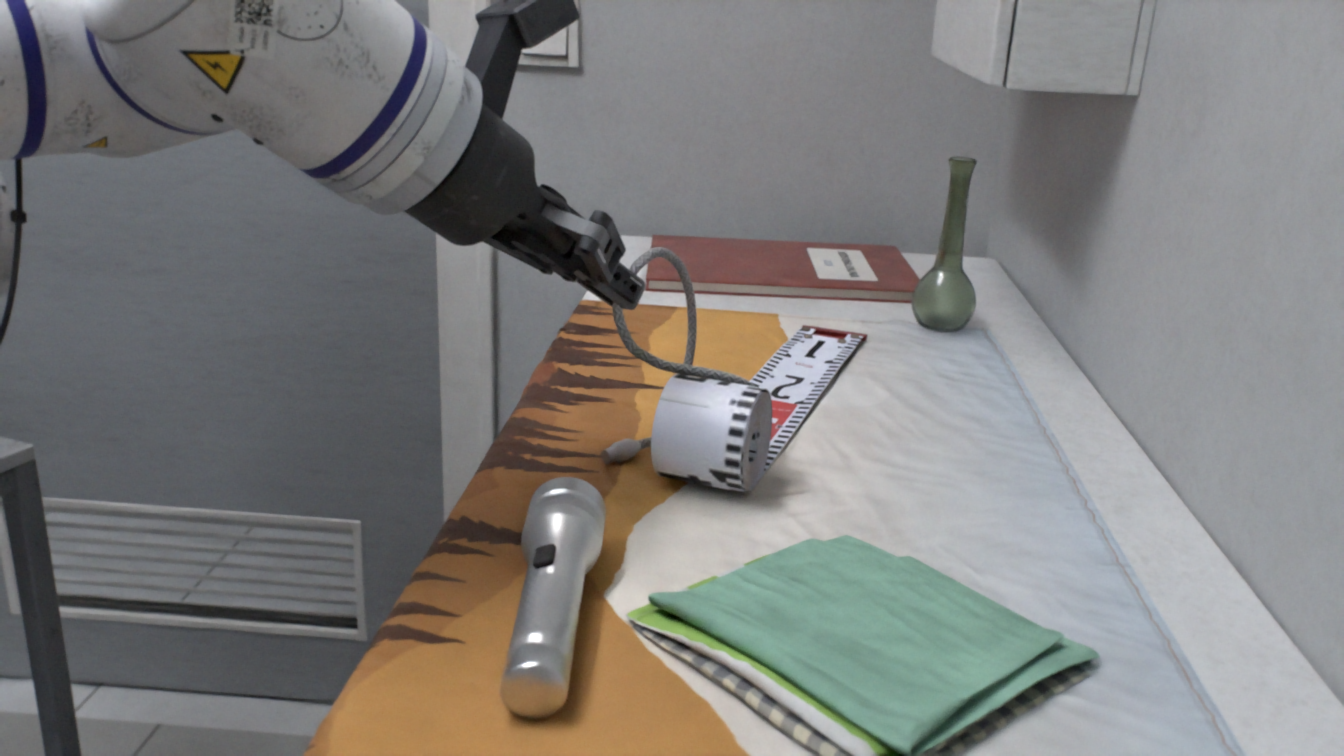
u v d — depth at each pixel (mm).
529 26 633
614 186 1470
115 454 1749
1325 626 570
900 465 786
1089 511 731
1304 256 617
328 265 1619
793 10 1380
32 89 548
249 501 1759
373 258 1611
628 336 733
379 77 546
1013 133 1355
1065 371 999
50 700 1173
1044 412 900
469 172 604
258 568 1824
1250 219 687
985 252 1460
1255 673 567
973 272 1328
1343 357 570
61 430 1742
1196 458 742
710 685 534
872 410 884
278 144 557
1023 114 1310
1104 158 987
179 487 1760
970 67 993
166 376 1698
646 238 1419
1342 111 589
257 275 1633
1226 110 735
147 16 489
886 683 519
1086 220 1027
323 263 1619
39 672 1165
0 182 1064
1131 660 571
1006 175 1377
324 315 1646
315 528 1778
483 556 636
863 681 516
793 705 497
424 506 1738
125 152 648
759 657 527
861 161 1434
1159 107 859
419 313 1633
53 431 1744
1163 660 573
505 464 750
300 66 524
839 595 592
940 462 794
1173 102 831
